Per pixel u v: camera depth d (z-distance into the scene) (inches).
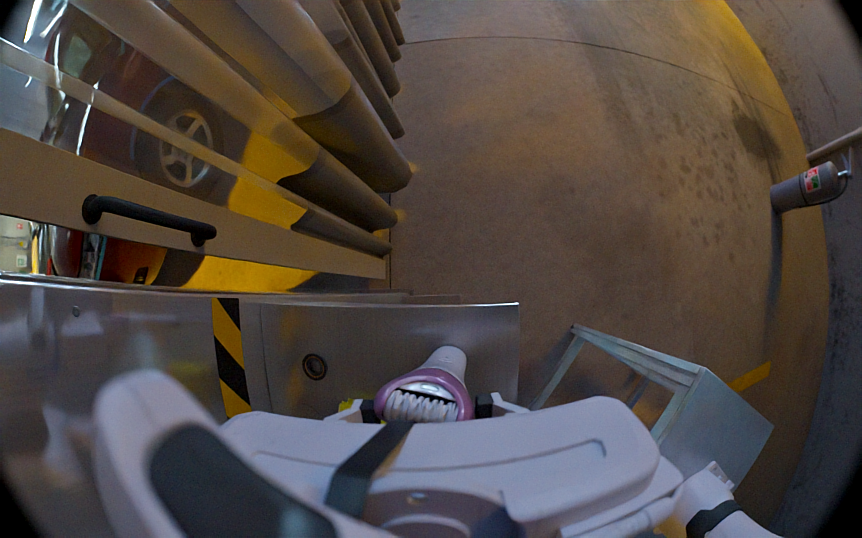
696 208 42.41
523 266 47.68
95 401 3.62
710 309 39.72
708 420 10.80
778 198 33.09
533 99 50.21
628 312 43.68
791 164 33.72
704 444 10.48
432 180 51.52
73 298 3.66
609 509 2.38
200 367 9.49
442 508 2.72
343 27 28.28
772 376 31.03
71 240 23.11
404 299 44.16
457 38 54.49
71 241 23.17
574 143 48.18
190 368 8.88
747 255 38.10
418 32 56.07
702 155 42.67
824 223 27.25
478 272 48.74
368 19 32.66
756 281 36.69
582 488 2.63
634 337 42.92
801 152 31.84
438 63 54.14
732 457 9.24
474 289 48.56
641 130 46.00
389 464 3.86
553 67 50.23
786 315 32.00
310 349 13.82
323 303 18.37
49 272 47.68
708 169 42.17
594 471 2.89
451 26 55.00
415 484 2.77
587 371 43.88
